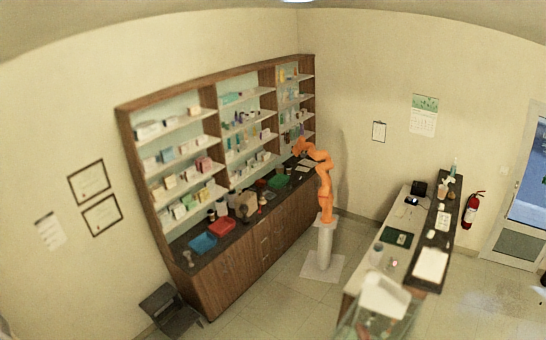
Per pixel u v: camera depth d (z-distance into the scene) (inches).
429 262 65.34
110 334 71.75
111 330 72.19
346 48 112.89
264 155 113.71
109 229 69.96
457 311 87.02
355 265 120.85
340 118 130.26
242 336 91.08
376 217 140.97
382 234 94.50
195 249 85.05
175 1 45.01
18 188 43.01
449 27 81.82
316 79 128.59
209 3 60.41
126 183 72.86
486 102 84.98
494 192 95.51
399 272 78.94
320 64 123.82
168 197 77.75
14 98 37.92
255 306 104.25
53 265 53.41
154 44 68.36
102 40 54.44
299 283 114.41
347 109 126.07
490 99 83.30
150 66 69.80
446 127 100.76
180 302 90.79
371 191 136.60
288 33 117.44
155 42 68.39
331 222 107.48
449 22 80.80
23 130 42.14
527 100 71.89
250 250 103.39
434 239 72.96
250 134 113.64
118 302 74.84
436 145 106.75
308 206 135.35
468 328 77.76
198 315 89.31
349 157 136.33
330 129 136.08
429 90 99.12
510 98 77.02
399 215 103.37
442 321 84.98
